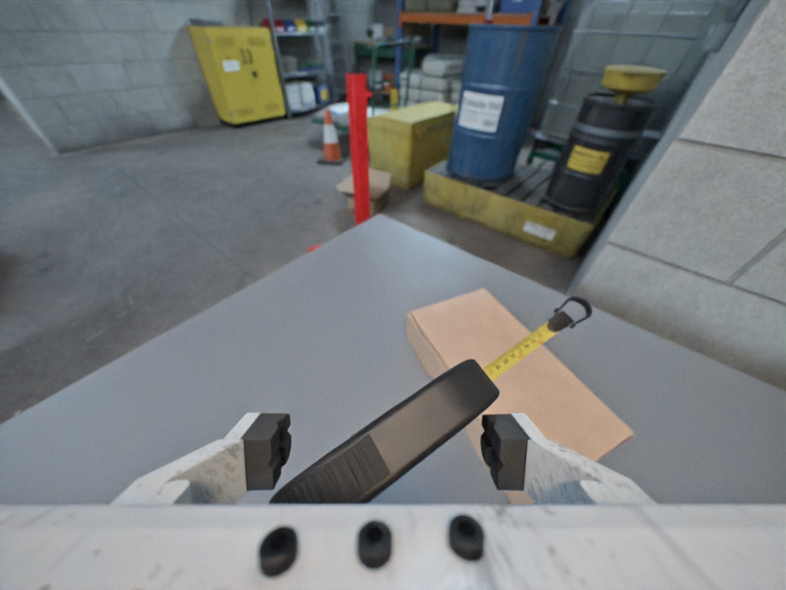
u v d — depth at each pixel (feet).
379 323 1.923
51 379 4.025
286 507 0.176
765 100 1.590
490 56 5.648
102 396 1.510
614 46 6.194
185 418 1.439
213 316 1.929
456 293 2.156
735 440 1.432
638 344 1.852
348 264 2.376
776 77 1.531
